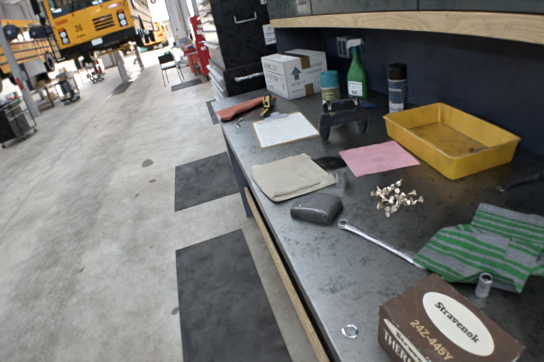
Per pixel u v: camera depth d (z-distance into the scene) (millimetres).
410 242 583
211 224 2248
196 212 2425
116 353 1409
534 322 378
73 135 5667
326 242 633
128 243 2225
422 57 1077
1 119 6118
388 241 598
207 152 3455
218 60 2299
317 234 660
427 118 1015
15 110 6581
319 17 1132
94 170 3708
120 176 3363
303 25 1301
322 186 812
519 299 418
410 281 505
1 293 1927
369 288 512
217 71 2362
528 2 400
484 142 832
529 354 343
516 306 410
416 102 1199
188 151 3598
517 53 707
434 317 348
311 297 521
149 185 3013
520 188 641
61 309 1724
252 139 1201
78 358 1400
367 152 931
